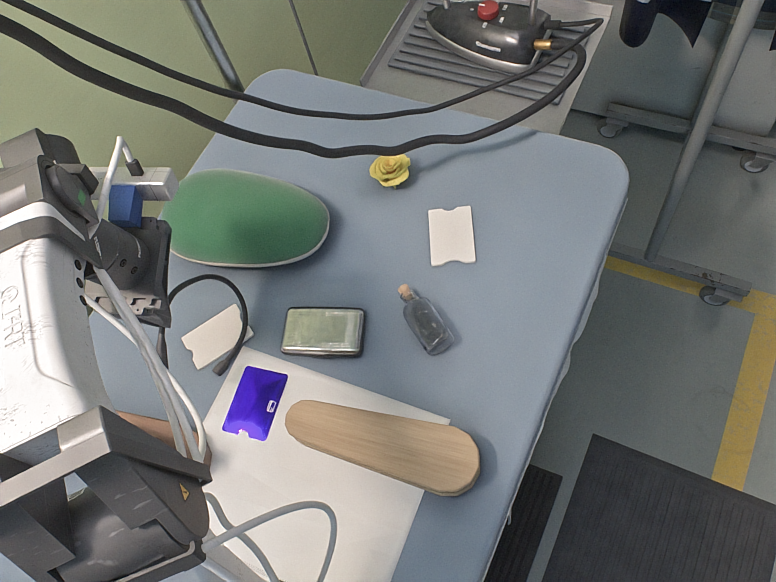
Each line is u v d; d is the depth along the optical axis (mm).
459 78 1046
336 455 771
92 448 342
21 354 386
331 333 838
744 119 1781
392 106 1021
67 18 903
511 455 752
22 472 342
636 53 1750
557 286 838
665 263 1658
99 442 343
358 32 1656
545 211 891
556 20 995
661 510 1512
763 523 1467
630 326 1732
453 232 895
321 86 1066
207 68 1192
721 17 1427
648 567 1466
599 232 863
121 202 630
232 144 1040
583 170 911
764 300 1705
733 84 1700
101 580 394
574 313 819
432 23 1062
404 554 722
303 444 786
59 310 413
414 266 885
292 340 842
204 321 900
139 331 483
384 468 727
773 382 1609
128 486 363
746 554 1445
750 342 1661
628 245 1840
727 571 1437
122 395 869
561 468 1598
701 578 1439
